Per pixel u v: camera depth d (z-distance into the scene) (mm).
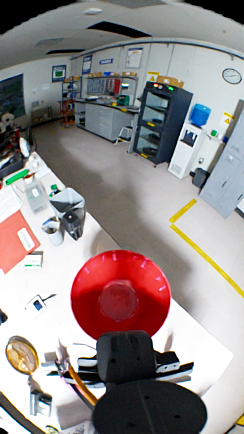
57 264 536
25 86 2132
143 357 87
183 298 1301
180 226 1813
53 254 556
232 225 2003
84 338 399
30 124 3437
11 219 607
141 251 1541
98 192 1953
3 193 692
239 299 1323
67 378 107
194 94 1526
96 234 641
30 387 200
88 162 2369
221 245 1740
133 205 1899
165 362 128
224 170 1665
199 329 455
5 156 814
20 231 581
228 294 1355
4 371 215
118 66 1859
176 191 2215
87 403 79
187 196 2191
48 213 667
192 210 2023
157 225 1768
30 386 202
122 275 523
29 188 751
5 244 528
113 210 1805
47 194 739
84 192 1922
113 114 2334
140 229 1699
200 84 1320
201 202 2171
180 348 409
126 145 2960
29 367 270
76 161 2358
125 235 1625
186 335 440
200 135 1727
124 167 2394
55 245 575
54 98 3267
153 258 1513
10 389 165
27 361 283
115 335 97
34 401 157
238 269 1560
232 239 1834
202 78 1211
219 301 1303
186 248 1638
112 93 2169
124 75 1823
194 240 1720
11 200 673
